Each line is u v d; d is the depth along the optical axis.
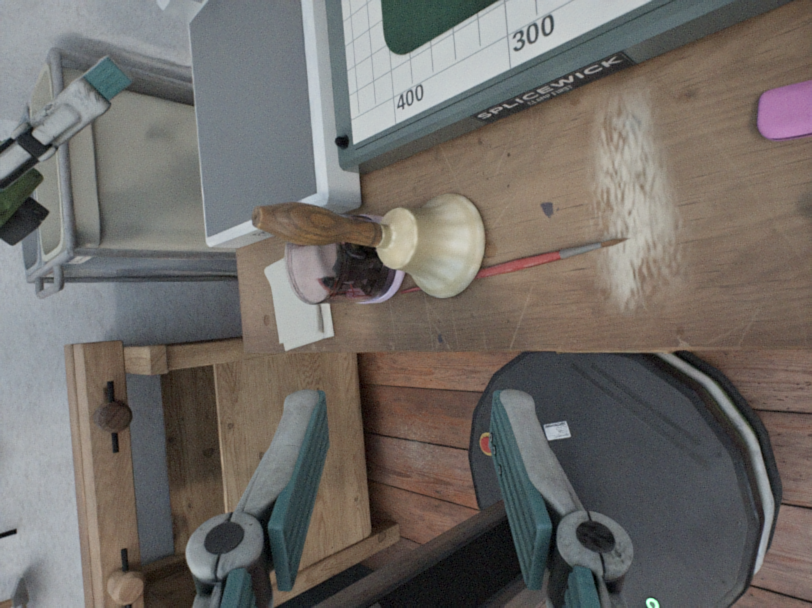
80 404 1.203
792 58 0.237
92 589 1.248
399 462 1.606
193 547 0.112
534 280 0.341
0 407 1.293
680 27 0.237
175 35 1.023
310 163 0.432
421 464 1.535
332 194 0.429
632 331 0.297
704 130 0.264
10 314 1.319
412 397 1.546
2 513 1.282
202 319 1.679
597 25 0.256
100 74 0.418
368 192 0.458
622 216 0.297
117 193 1.034
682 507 0.768
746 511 0.709
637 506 0.817
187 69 1.159
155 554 1.532
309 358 1.431
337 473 1.476
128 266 1.321
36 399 1.347
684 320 0.276
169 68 1.148
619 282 0.300
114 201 1.029
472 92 0.315
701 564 0.754
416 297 0.422
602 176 0.304
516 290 0.352
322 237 0.303
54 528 1.357
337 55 0.411
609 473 0.847
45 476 1.350
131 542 1.214
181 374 1.562
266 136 0.481
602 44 0.257
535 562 0.125
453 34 0.322
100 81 0.421
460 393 1.408
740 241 0.256
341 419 1.498
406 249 0.343
